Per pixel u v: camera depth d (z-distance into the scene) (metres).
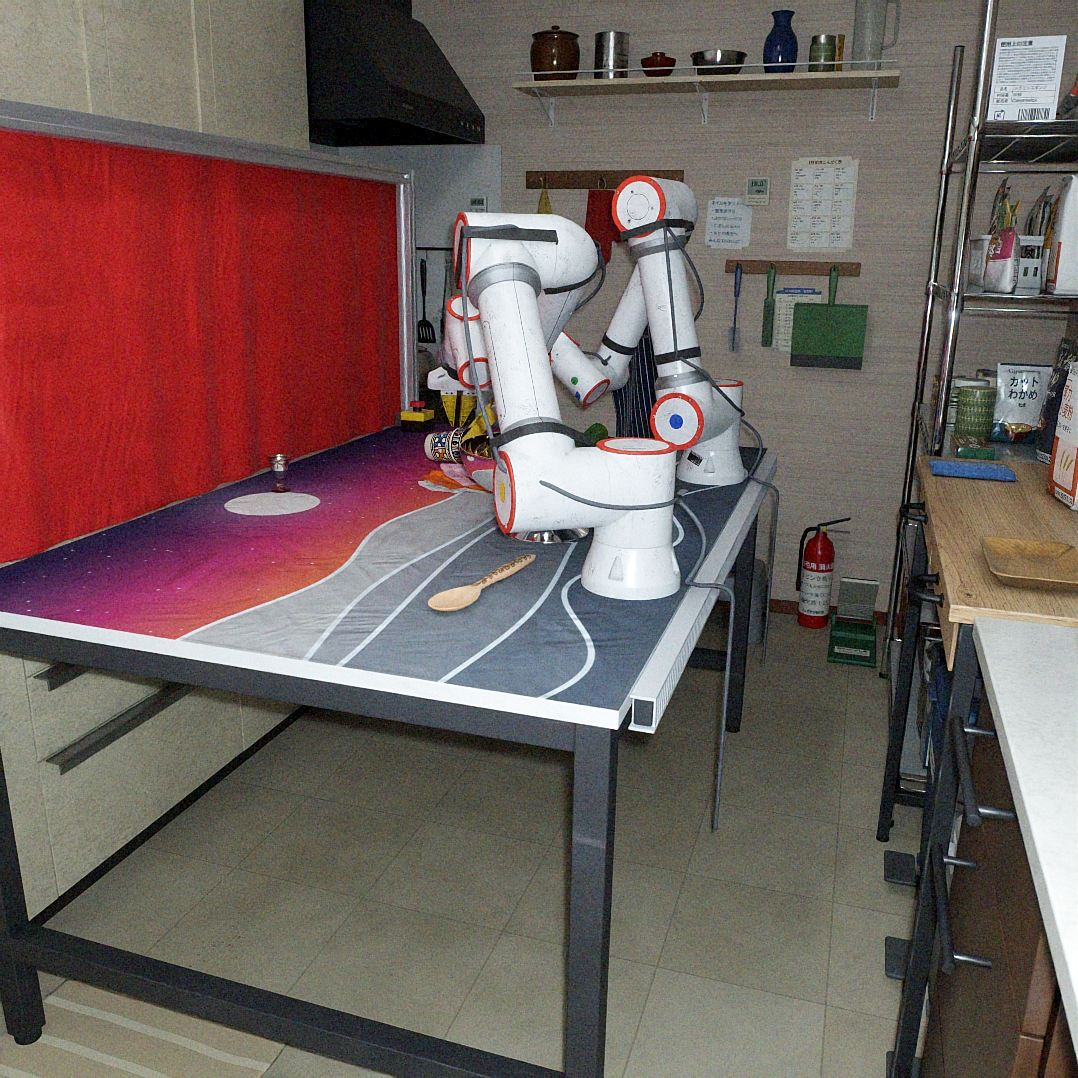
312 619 1.326
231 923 1.913
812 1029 1.672
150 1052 1.594
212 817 2.267
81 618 1.315
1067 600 1.164
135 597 1.396
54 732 1.782
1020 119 1.938
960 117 3.021
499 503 1.414
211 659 1.239
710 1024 1.681
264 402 2.179
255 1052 1.596
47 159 1.534
